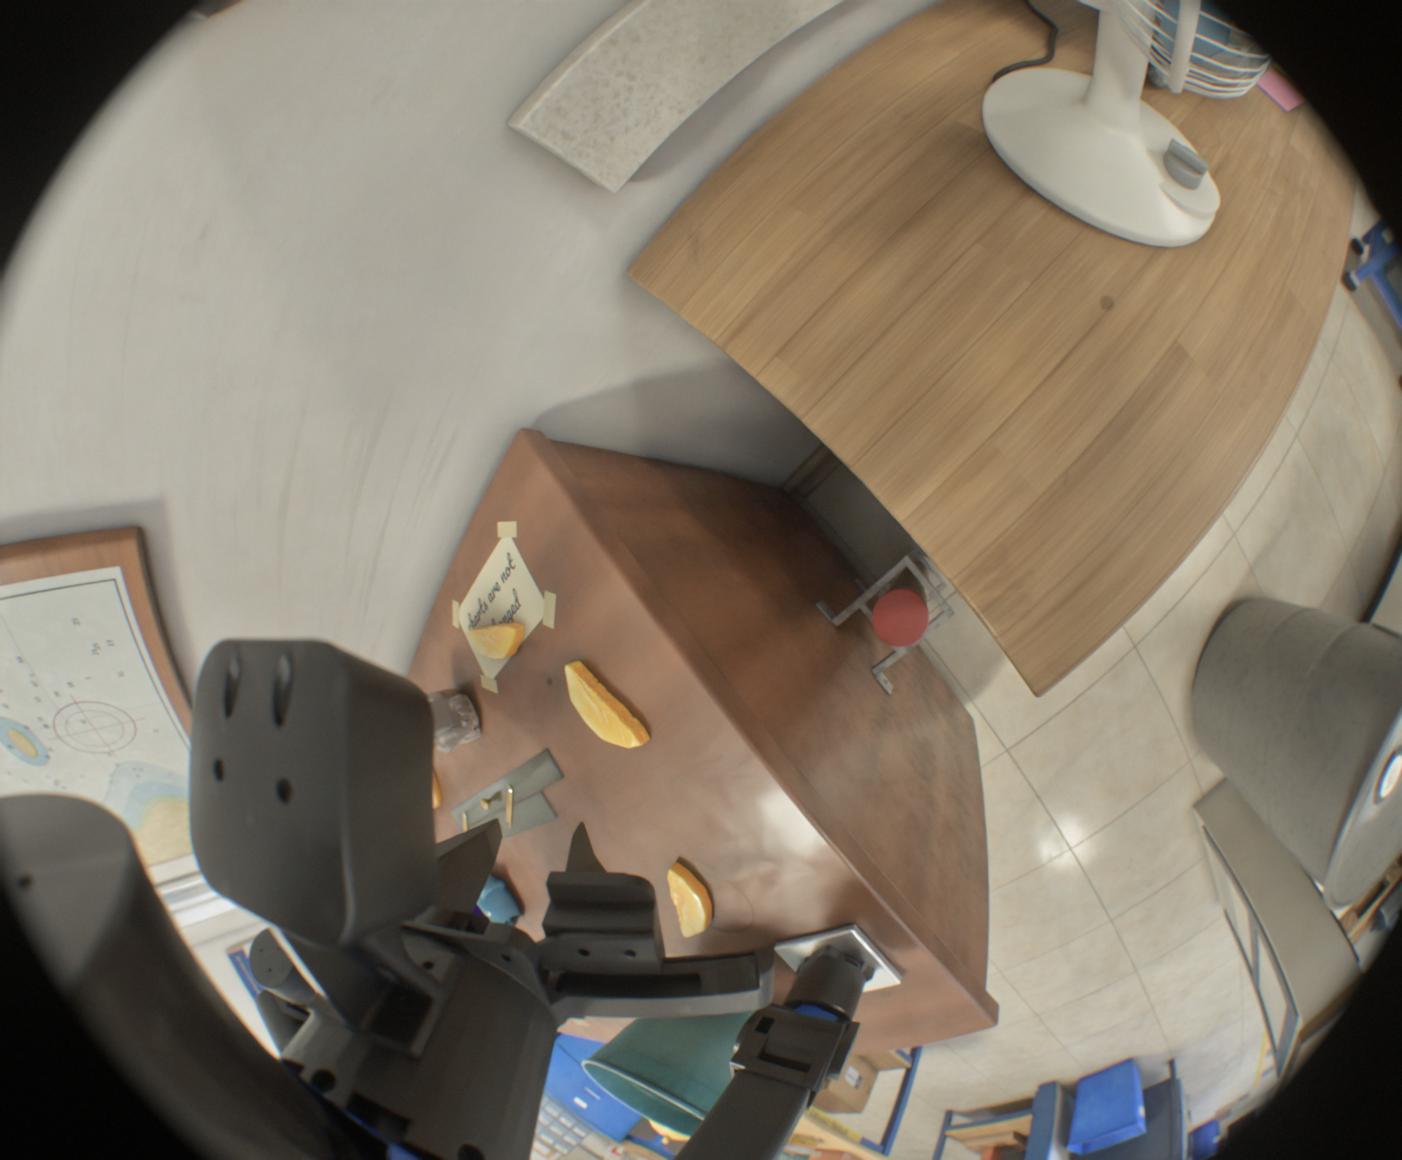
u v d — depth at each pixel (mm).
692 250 292
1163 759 706
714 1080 225
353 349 227
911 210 209
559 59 133
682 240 295
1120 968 670
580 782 415
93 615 108
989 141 164
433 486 397
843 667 565
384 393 277
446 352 291
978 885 398
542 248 269
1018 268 185
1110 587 187
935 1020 245
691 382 546
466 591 477
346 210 143
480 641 446
